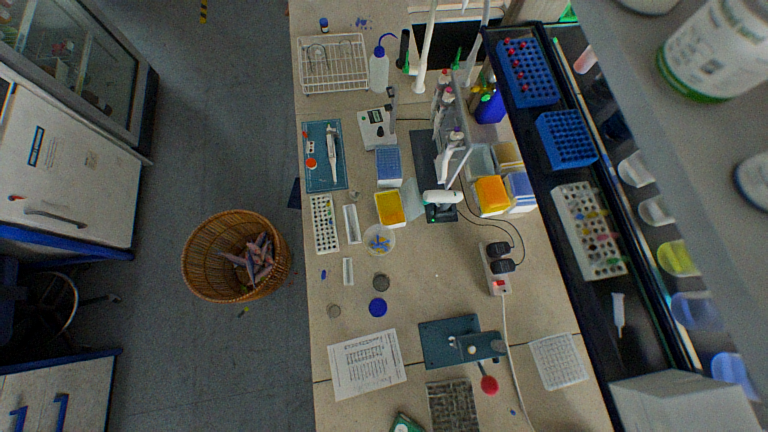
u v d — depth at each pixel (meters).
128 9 2.386
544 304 0.928
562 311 0.924
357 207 0.998
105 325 1.642
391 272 0.933
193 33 2.346
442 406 0.807
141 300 1.693
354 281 0.918
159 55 2.257
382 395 0.822
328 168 1.036
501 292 0.903
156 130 2.050
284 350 1.650
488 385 0.501
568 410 0.836
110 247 1.653
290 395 1.582
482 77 0.958
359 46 1.226
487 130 1.129
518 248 0.983
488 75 0.936
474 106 1.108
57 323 1.529
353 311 0.889
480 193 0.980
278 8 2.484
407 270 0.938
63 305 1.555
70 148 1.426
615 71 0.410
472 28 1.469
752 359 0.302
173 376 1.581
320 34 1.238
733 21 0.307
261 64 2.285
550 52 0.748
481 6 1.371
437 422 0.807
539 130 0.646
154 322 1.660
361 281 0.919
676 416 0.418
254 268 1.660
